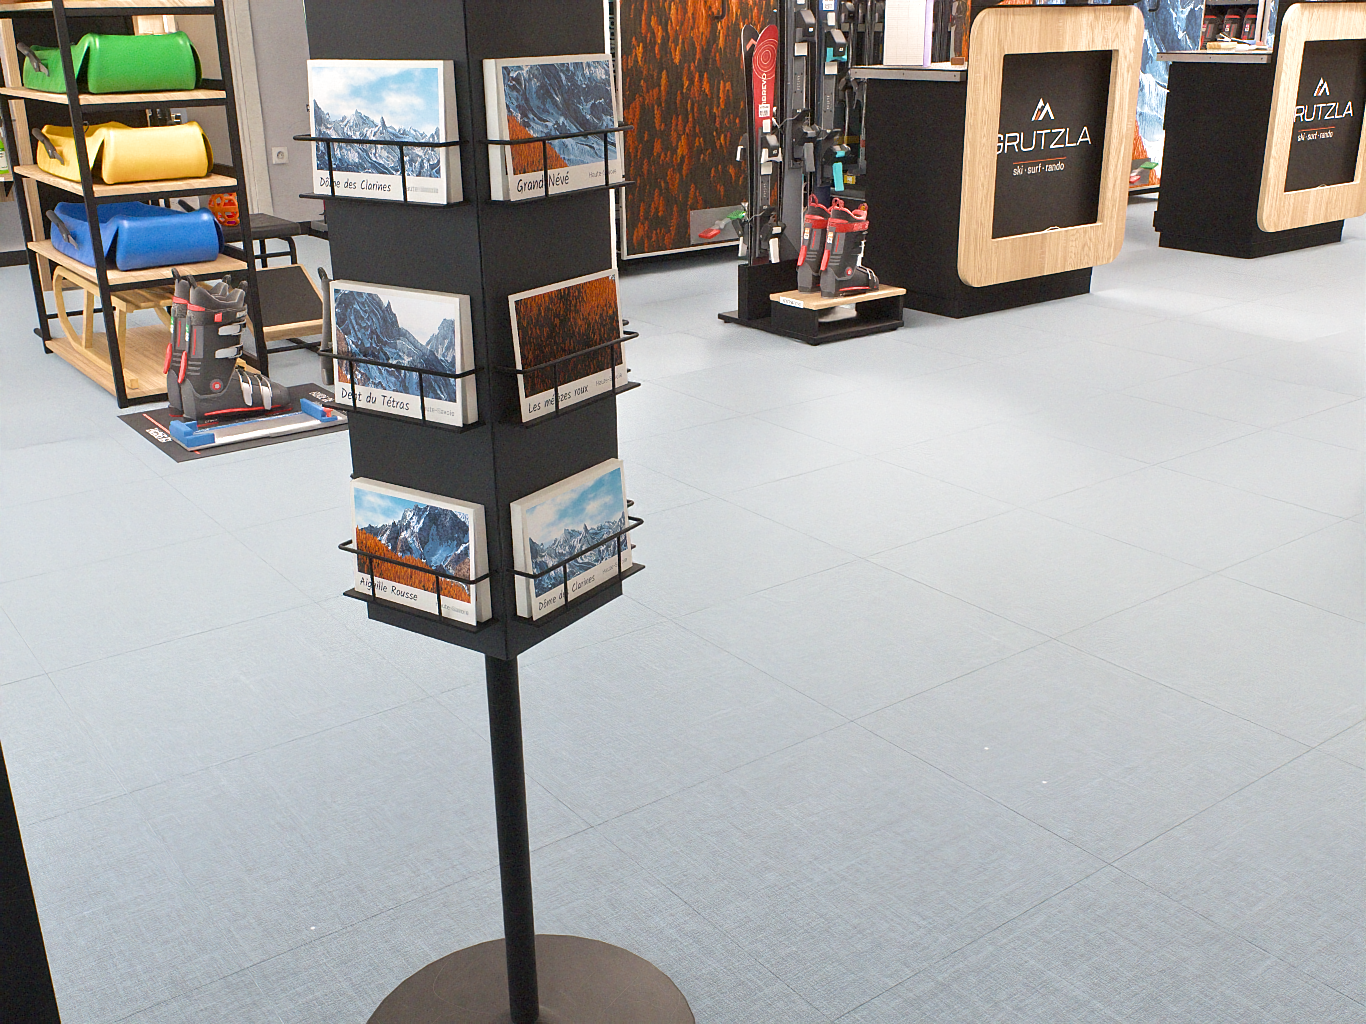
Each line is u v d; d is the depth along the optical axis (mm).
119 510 3206
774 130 4809
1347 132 6317
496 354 1118
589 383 1196
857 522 3056
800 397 4056
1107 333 4793
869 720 2202
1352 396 3975
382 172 1085
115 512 3193
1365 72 6269
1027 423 3766
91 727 2219
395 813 1965
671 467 3448
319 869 1838
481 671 2388
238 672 2398
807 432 3717
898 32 5132
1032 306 5246
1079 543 2916
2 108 4454
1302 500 3148
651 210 5812
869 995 1586
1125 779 2022
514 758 1364
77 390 4262
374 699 2296
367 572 1245
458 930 1711
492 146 1060
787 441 3642
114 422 3914
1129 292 5475
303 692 2323
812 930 1700
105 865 1855
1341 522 3010
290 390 4211
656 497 3235
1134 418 3796
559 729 2189
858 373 4315
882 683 2322
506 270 1109
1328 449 3505
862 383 4198
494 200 1072
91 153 3899
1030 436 3651
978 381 4200
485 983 1581
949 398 4021
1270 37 8110
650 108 5670
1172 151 6330
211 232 4091
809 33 4642
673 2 5596
